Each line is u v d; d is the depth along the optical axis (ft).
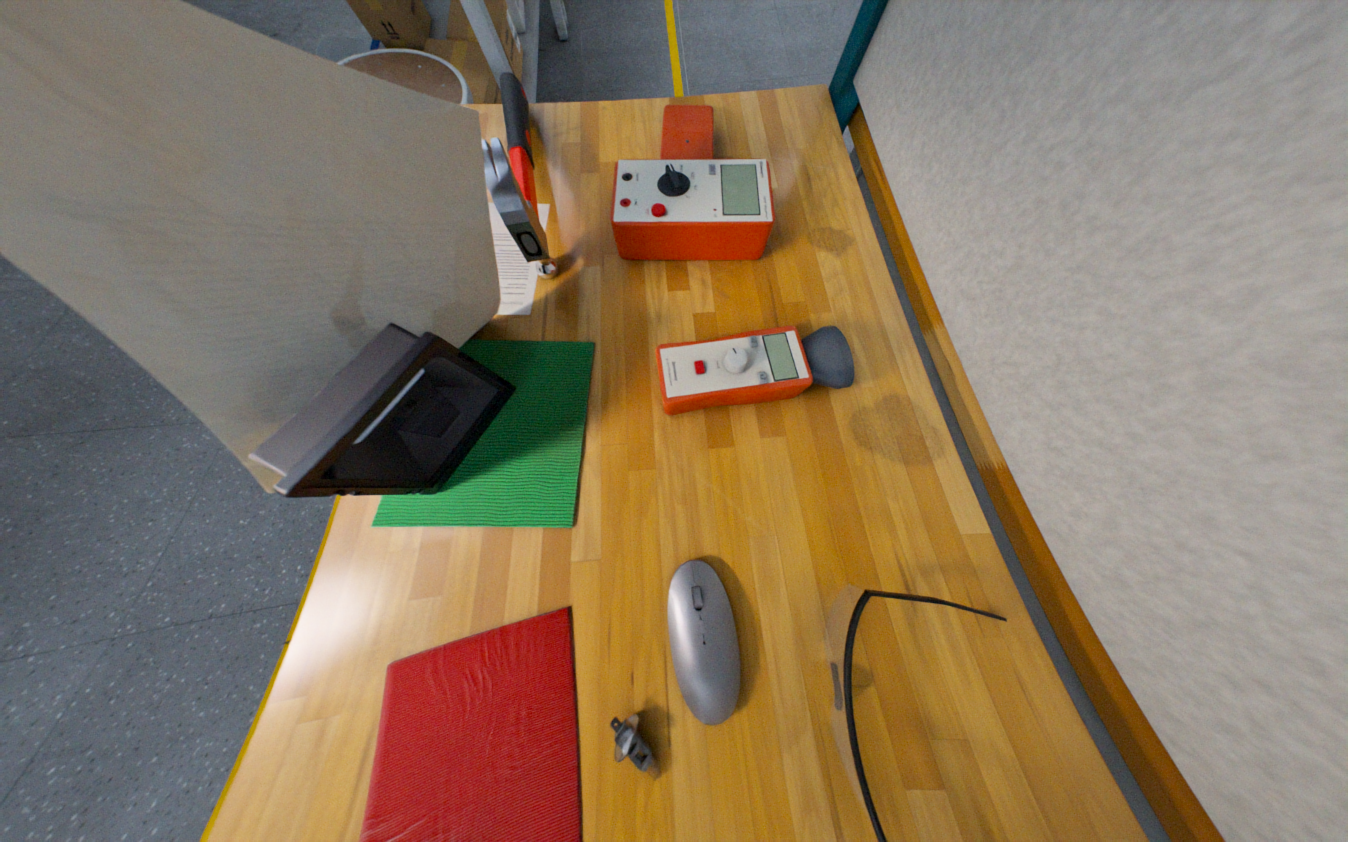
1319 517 0.607
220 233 0.639
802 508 1.016
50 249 0.550
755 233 1.199
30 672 3.349
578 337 1.225
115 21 0.523
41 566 3.609
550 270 1.275
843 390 1.145
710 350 1.035
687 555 0.974
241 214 0.649
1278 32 0.626
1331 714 0.638
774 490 1.034
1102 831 0.813
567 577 0.958
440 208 0.896
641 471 1.057
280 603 3.424
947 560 0.969
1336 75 0.587
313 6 6.697
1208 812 0.777
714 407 1.128
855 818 0.803
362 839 0.800
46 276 0.555
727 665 0.834
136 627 3.413
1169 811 0.908
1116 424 0.775
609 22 6.746
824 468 1.056
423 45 5.248
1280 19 0.626
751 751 0.834
